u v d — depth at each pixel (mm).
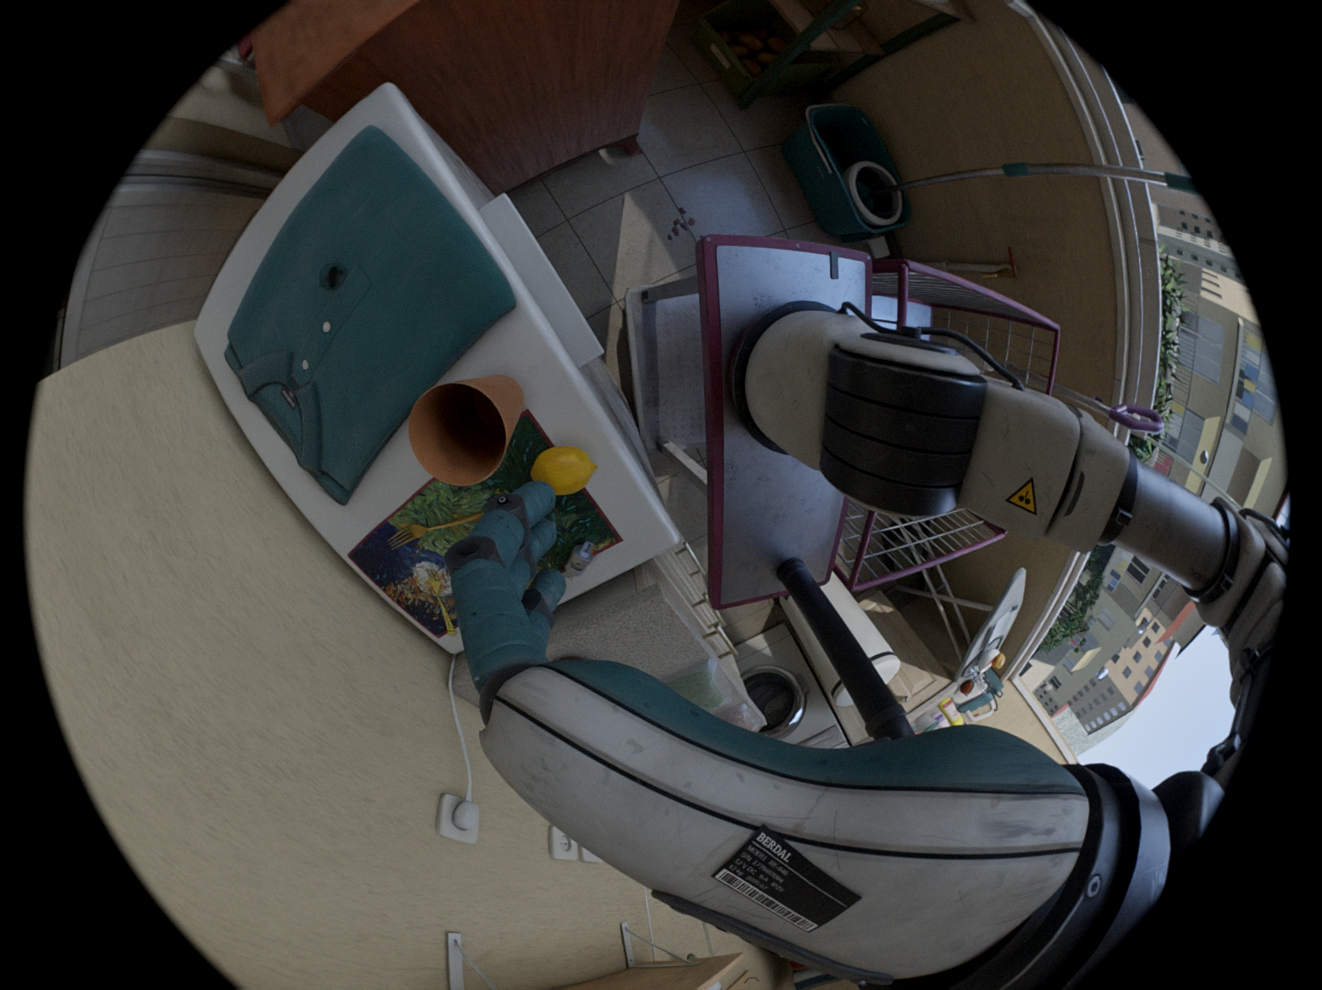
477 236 249
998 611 912
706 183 829
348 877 164
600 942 371
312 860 141
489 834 415
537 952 269
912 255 884
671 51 494
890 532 1706
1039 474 133
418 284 255
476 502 406
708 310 326
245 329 199
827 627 407
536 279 305
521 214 807
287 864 107
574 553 440
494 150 444
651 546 482
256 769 156
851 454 212
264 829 114
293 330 233
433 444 263
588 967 295
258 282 174
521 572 119
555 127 457
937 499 187
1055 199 228
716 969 279
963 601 1258
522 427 370
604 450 401
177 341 151
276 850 108
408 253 236
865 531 474
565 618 557
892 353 168
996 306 367
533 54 199
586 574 490
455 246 241
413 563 434
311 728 268
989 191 405
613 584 566
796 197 867
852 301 331
